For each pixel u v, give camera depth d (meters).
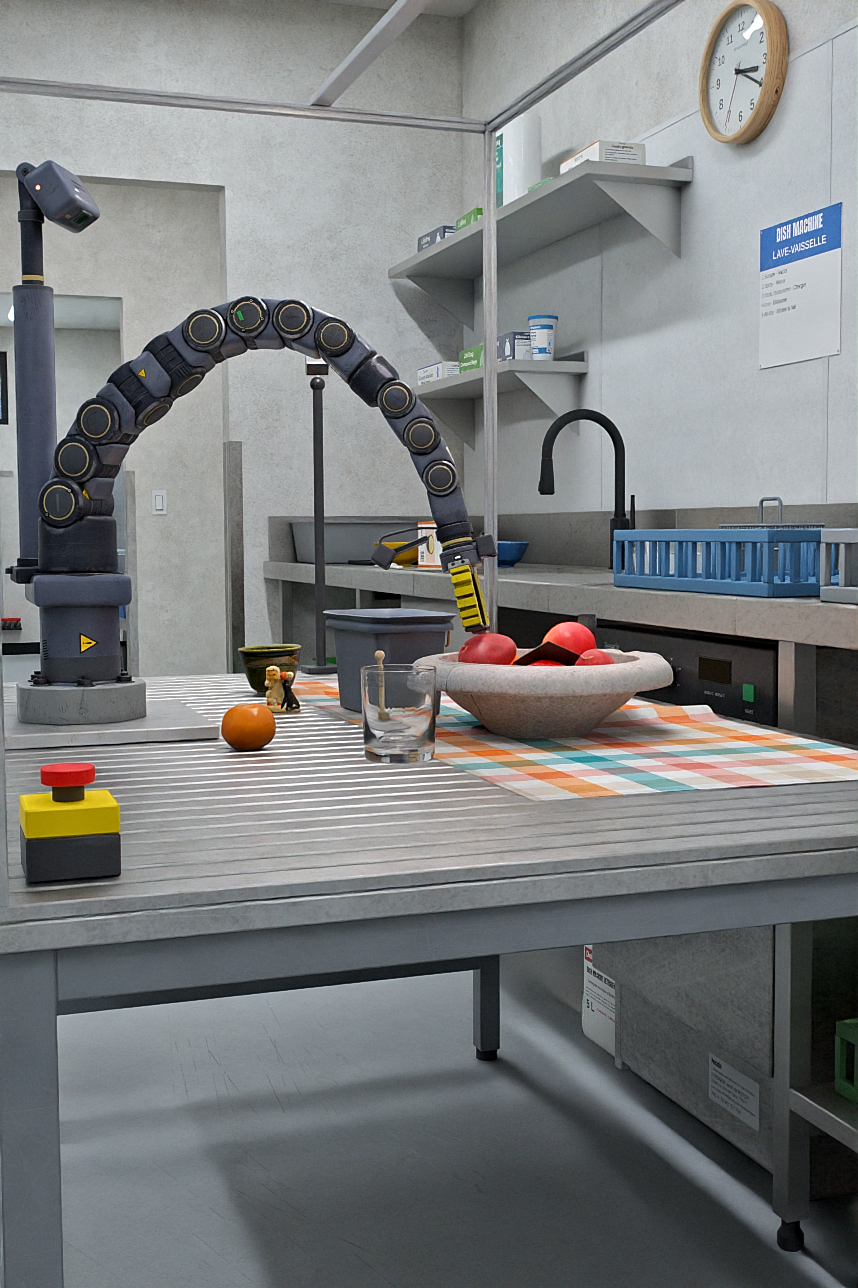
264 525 4.797
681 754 1.673
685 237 3.552
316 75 4.755
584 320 4.088
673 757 1.651
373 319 4.872
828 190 3.000
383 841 1.219
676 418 3.620
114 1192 2.279
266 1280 2.008
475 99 4.809
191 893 1.057
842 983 2.183
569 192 3.614
